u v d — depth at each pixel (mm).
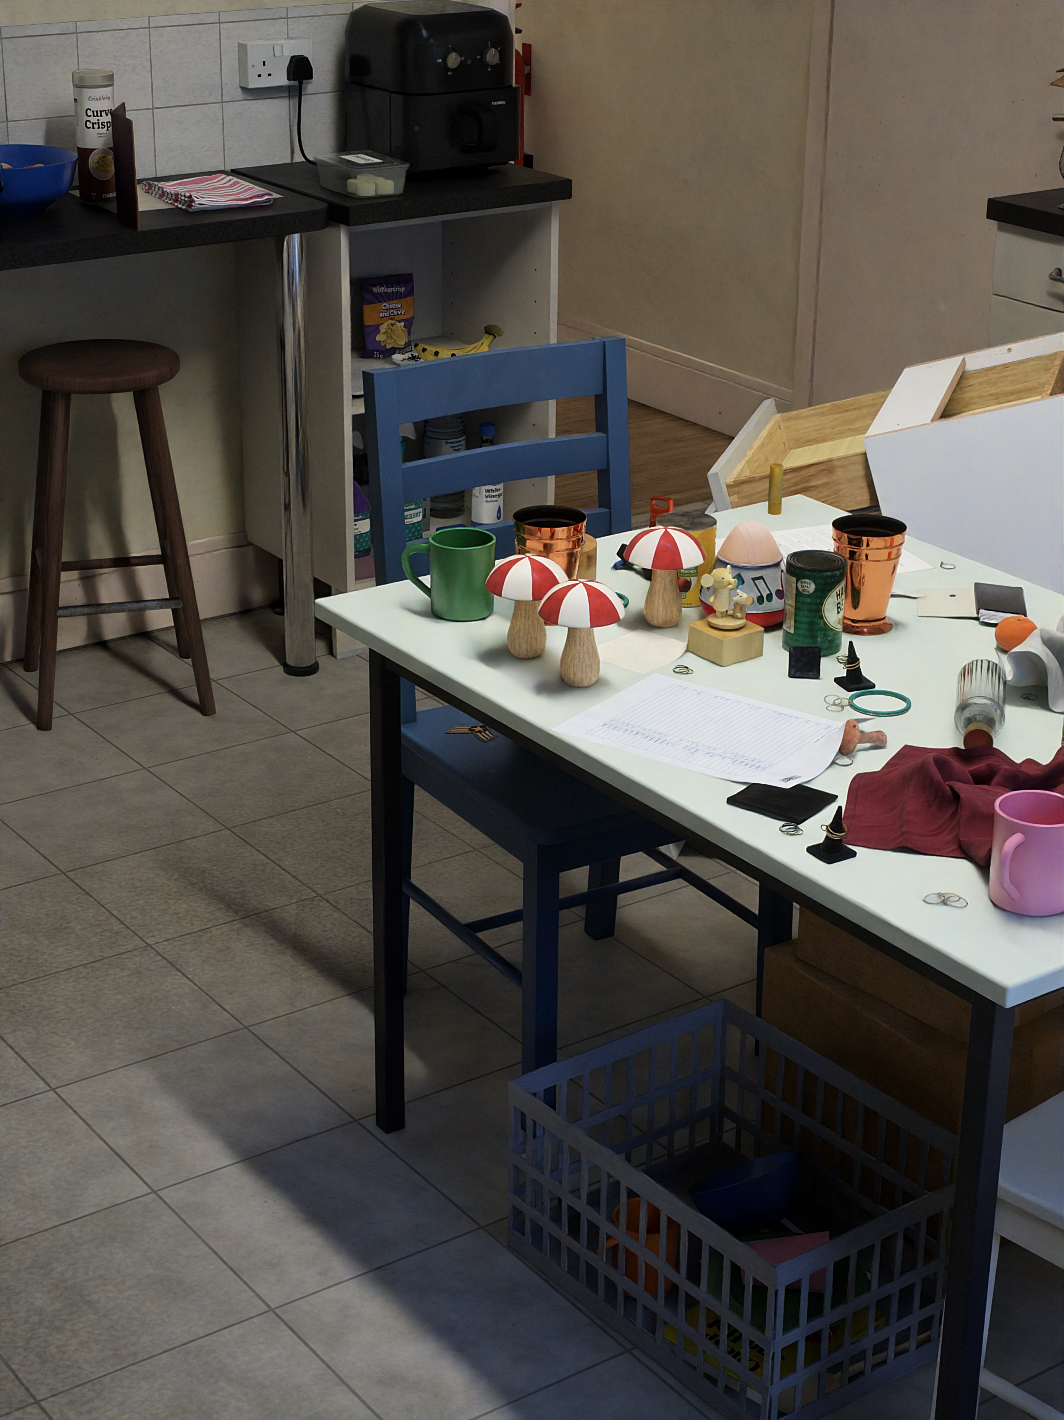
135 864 4081
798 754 2648
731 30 6144
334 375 4718
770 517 3407
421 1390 2831
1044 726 2730
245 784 4382
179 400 4974
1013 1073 3004
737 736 2692
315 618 5165
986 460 3705
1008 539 3740
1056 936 2269
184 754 4502
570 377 3500
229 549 5137
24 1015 3615
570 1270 3039
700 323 6492
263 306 4889
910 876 2380
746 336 6349
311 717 4670
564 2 6677
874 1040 3081
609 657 2907
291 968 3757
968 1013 2998
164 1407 2797
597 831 3194
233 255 4940
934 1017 3045
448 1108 3392
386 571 3401
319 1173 3241
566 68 6732
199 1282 3017
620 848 3252
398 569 3410
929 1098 3011
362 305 5131
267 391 4951
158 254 4843
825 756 2630
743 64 6135
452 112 4719
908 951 2282
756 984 3728
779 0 5978
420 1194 3198
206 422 5027
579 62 6679
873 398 4151
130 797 4325
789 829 2475
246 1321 2946
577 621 2754
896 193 5592
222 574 5144
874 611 2981
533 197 4769
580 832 3179
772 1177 3041
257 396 4990
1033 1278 3045
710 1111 3249
